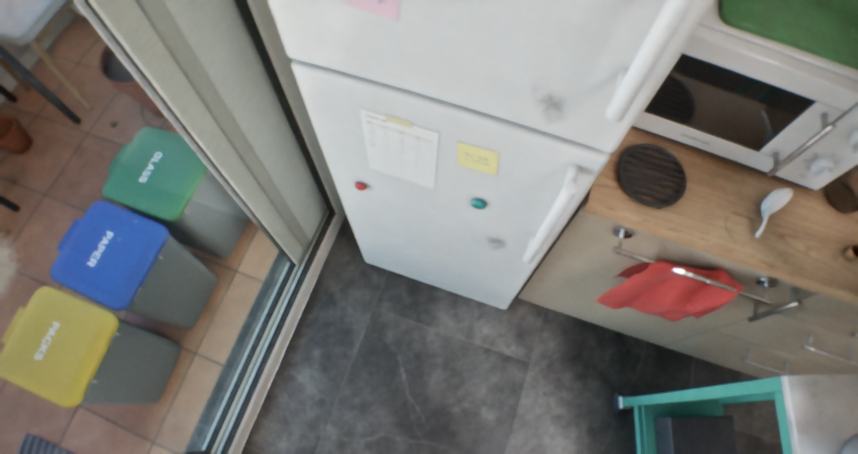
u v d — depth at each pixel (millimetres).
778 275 847
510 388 1594
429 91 696
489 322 1680
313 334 1643
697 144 894
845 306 898
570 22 499
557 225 945
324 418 1537
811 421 744
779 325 1093
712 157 913
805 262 833
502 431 1540
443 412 1558
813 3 710
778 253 838
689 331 1344
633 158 904
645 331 1478
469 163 843
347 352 1623
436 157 863
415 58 639
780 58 672
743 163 891
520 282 1332
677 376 1621
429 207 1079
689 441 1242
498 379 1605
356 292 1706
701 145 892
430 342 1646
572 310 1532
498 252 1184
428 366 1615
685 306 1021
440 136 798
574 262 1179
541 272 1318
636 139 922
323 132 923
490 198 939
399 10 567
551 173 784
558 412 1568
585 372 1621
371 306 1688
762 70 689
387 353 1627
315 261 1657
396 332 1656
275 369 1590
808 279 820
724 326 1220
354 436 1519
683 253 947
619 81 525
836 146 760
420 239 1290
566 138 689
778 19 688
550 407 1573
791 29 681
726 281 930
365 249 1557
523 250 1118
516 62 583
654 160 884
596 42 511
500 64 596
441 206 1052
